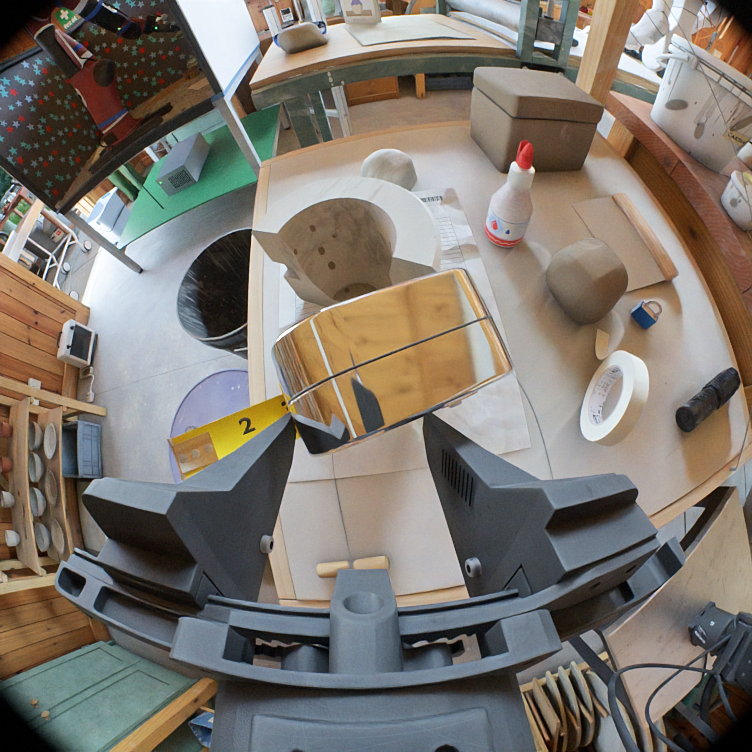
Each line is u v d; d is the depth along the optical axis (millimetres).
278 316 325
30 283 901
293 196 214
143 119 678
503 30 360
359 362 90
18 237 830
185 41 744
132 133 642
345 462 273
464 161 365
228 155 1284
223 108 734
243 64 795
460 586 231
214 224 1431
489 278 307
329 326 91
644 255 286
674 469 222
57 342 1088
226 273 918
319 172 390
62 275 1731
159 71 858
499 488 67
